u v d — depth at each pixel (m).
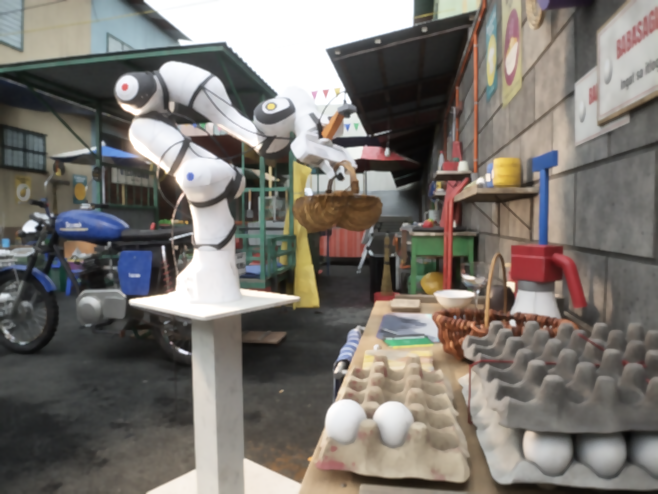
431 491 0.382
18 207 7.331
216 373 1.246
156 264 2.676
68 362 2.786
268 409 2.118
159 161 1.266
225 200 1.232
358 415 0.463
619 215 0.899
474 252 2.943
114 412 2.059
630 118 0.848
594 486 0.388
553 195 1.327
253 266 3.737
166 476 1.537
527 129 1.641
